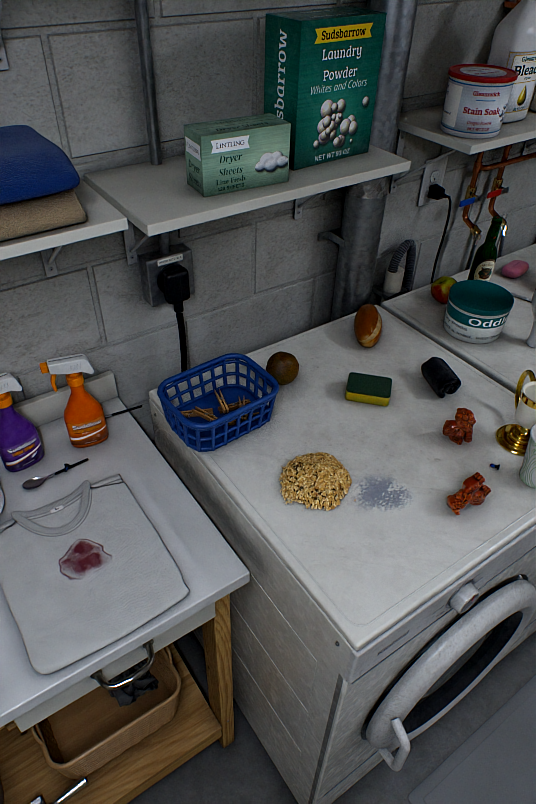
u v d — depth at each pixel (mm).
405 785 1553
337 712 1013
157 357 1422
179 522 1115
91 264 1190
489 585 1117
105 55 985
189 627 1072
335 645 913
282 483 1074
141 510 1118
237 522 1093
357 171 1105
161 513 1131
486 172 1749
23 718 927
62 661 892
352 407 1248
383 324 1497
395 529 1007
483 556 970
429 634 1062
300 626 1013
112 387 1368
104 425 1254
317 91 1036
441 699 1390
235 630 1387
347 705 1012
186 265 1267
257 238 1394
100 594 986
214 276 1383
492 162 1739
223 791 1536
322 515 1027
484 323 1392
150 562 1028
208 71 1100
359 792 1539
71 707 1535
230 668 1327
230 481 1084
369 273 1519
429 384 1297
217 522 1199
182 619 991
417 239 1740
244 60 1128
